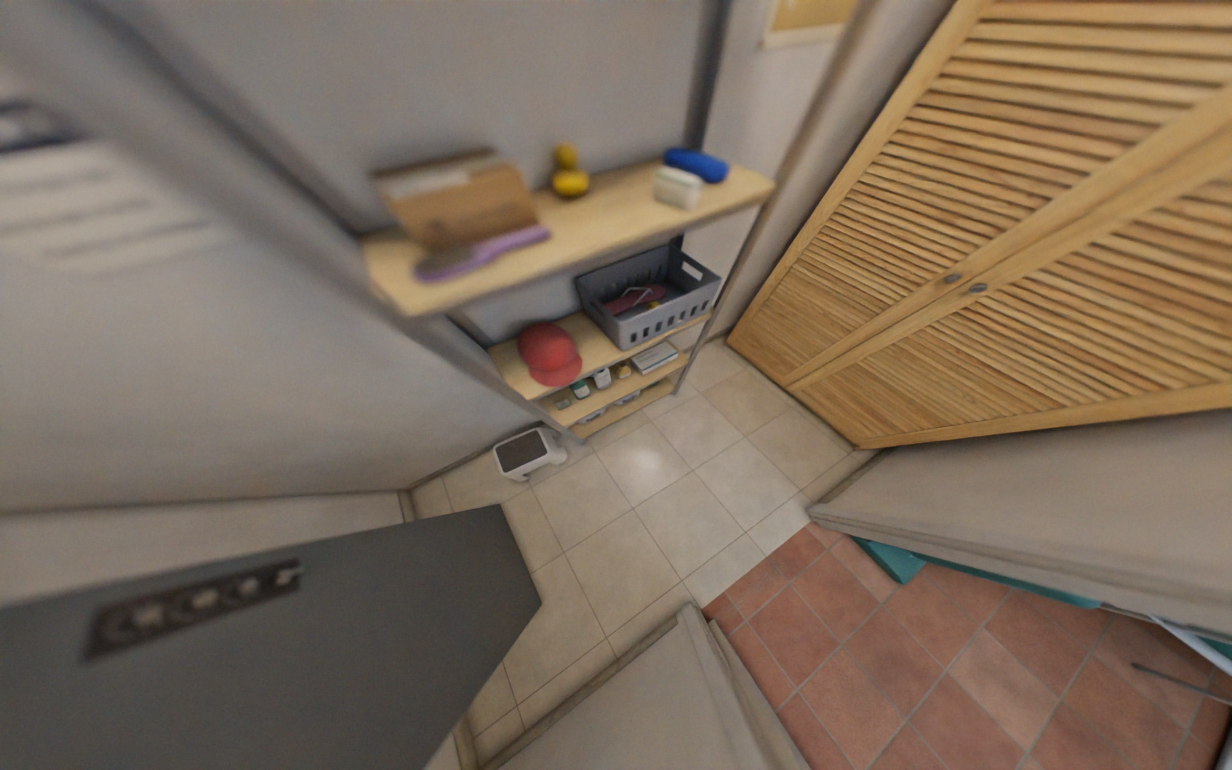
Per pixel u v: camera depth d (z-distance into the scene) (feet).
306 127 1.041
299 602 1.609
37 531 1.717
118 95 0.822
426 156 1.278
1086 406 2.281
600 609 3.717
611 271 2.515
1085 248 1.872
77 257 1.020
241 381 1.716
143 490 2.021
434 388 2.736
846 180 2.695
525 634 3.597
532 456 4.237
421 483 4.668
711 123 1.858
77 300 1.112
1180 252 1.638
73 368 1.276
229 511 2.546
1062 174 1.787
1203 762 2.888
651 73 1.450
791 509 4.335
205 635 1.259
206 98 0.886
